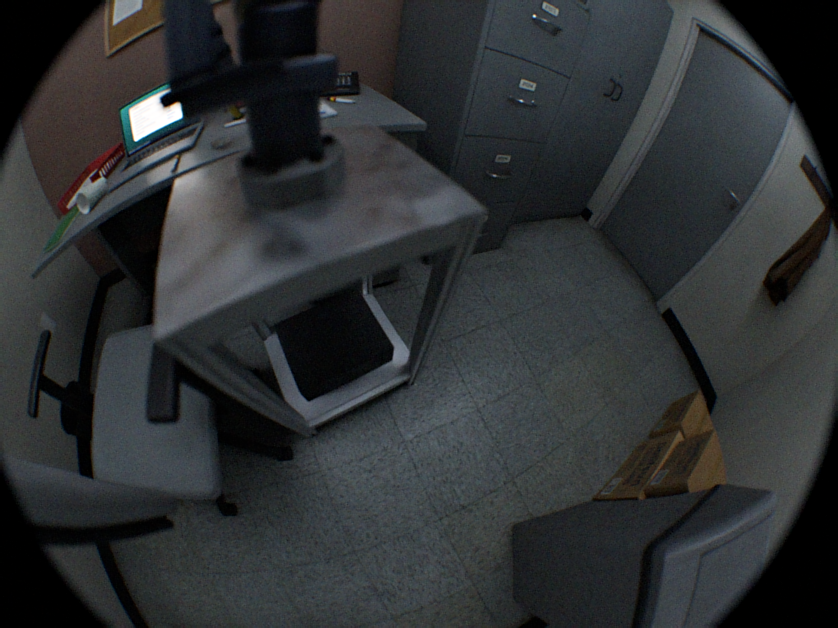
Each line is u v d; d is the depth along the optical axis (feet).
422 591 1.858
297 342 2.455
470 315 3.869
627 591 0.621
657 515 1.064
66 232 0.943
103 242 2.001
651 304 4.696
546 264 4.731
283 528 2.087
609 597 0.717
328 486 2.449
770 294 1.595
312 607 1.568
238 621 1.154
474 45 1.632
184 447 1.182
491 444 2.901
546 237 5.221
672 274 4.228
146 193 1.288
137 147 1.509
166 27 0.196
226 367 0.972
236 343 3.178
